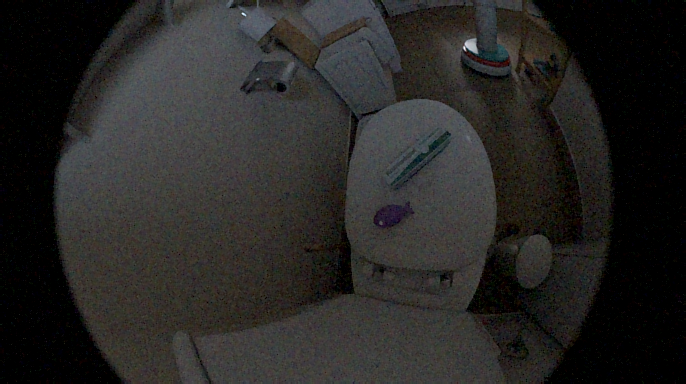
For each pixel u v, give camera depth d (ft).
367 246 1.106
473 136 0.783
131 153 0.408
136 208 0.469
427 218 0.899
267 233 1.446
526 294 0.678
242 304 1.100
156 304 0.451
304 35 1.652
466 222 0.740
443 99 2.176
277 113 1.538
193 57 0.617
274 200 1.537
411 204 0.983
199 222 0.901
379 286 1.115
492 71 1.307
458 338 0.390
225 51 0.858
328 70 1.924
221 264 1.016
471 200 0.744
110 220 0.267
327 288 2.225
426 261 0.840
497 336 0.537
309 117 1.992
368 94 2.356
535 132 0.962
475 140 0.772
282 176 1.630
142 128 0.450
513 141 1.301
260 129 1.374
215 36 0.692
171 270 0.646
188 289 0.725
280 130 1.590
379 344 0.481
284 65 1.166
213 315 0.835
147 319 0.327
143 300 0.366
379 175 1.173
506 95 1.305
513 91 1.174
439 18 2.219
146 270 0.468
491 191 0.670
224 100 1.007
